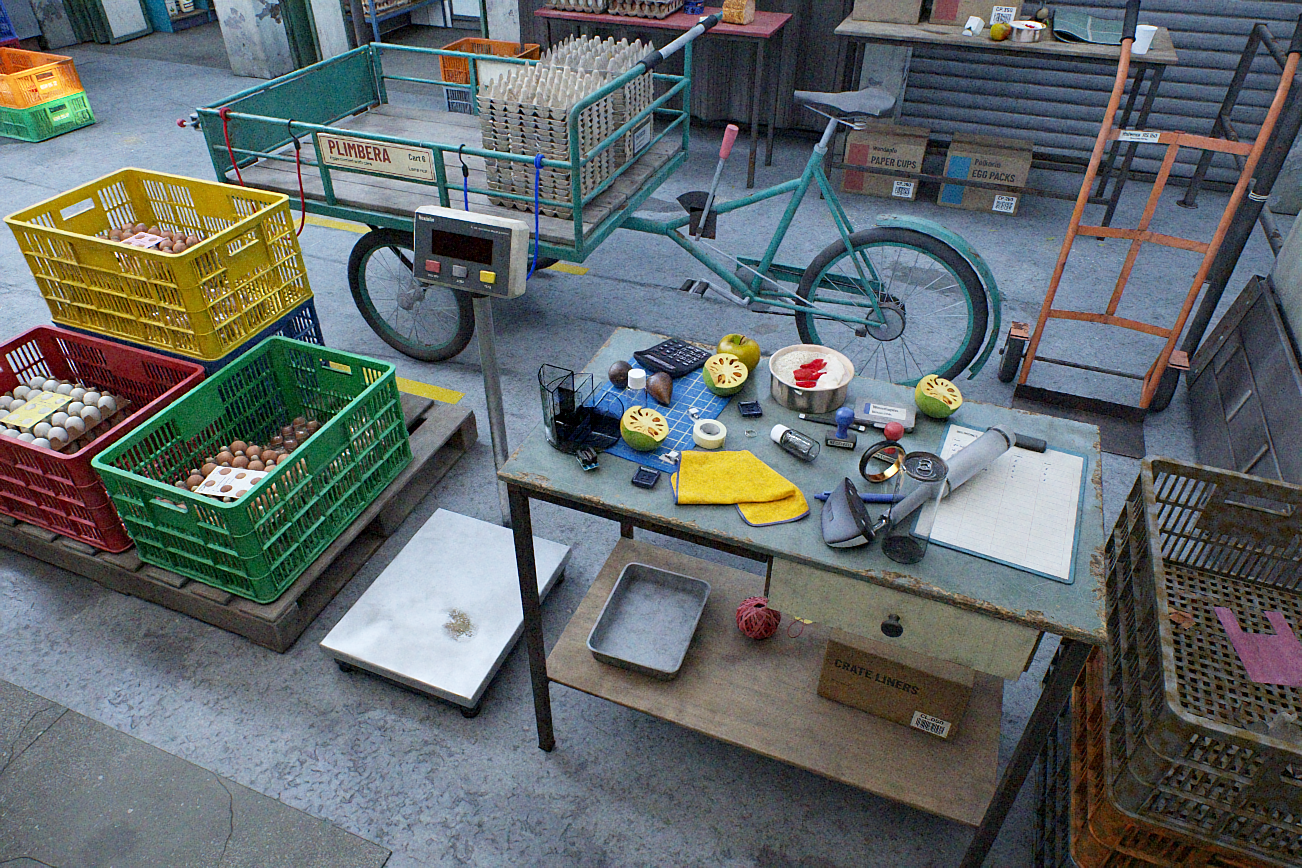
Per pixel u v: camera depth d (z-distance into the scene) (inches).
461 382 116.72
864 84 176.60
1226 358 103.90
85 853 65.46
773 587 50.56
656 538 92.88
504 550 85.80
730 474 53.11
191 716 75.23
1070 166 178.23
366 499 88.74
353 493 89.96
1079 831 56.45
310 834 66.66
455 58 197.73
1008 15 146.62
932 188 171.97
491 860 65.28
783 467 54.28
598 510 52.99
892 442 51.52
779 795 69.48
